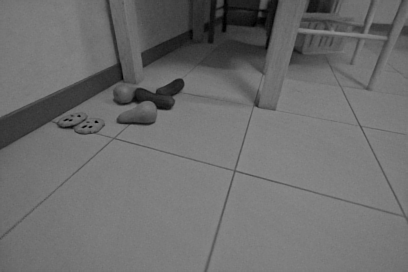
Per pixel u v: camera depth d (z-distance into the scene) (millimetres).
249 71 1035
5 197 409
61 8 597
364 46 1553
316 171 493
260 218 390
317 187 454
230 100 775
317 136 608
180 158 514
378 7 1430
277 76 657
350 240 362
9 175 454
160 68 1028
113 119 645
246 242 353
